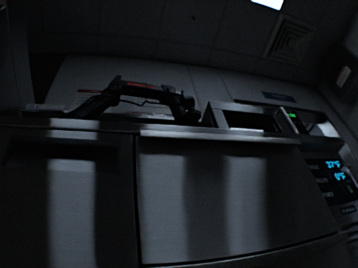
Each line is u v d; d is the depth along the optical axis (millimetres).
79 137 609
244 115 1118
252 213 570
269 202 606
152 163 614
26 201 441
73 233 428
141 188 553
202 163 653
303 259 496
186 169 625
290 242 527
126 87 1017
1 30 814
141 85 1048
